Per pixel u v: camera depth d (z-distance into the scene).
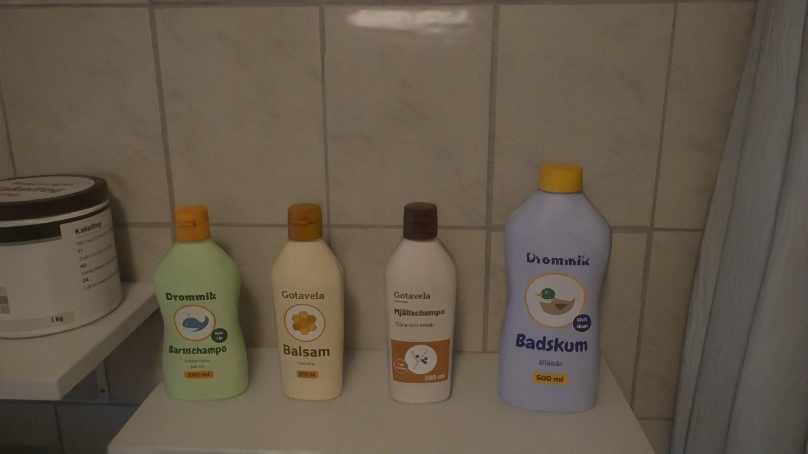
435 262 0.498
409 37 0.547
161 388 0.559
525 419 0.510
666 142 0.559
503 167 0.574
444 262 0.501
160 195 0.599
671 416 0.633
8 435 0.685
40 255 0.486
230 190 0.594
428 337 0.512
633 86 0.548
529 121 0.561
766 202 0.455
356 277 0.611
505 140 0.567
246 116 0.574
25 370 0.451
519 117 0.561
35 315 0.494
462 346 0.625
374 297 0.616
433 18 0.542
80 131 0.587
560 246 0.477
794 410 0.446
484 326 0.619
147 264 0.620
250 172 0.588
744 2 0.525
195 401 0.538
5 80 0.578
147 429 0.499
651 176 0.568
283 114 0.572
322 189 0.589
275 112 0.571
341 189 0.588
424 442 0.481
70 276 0.503
